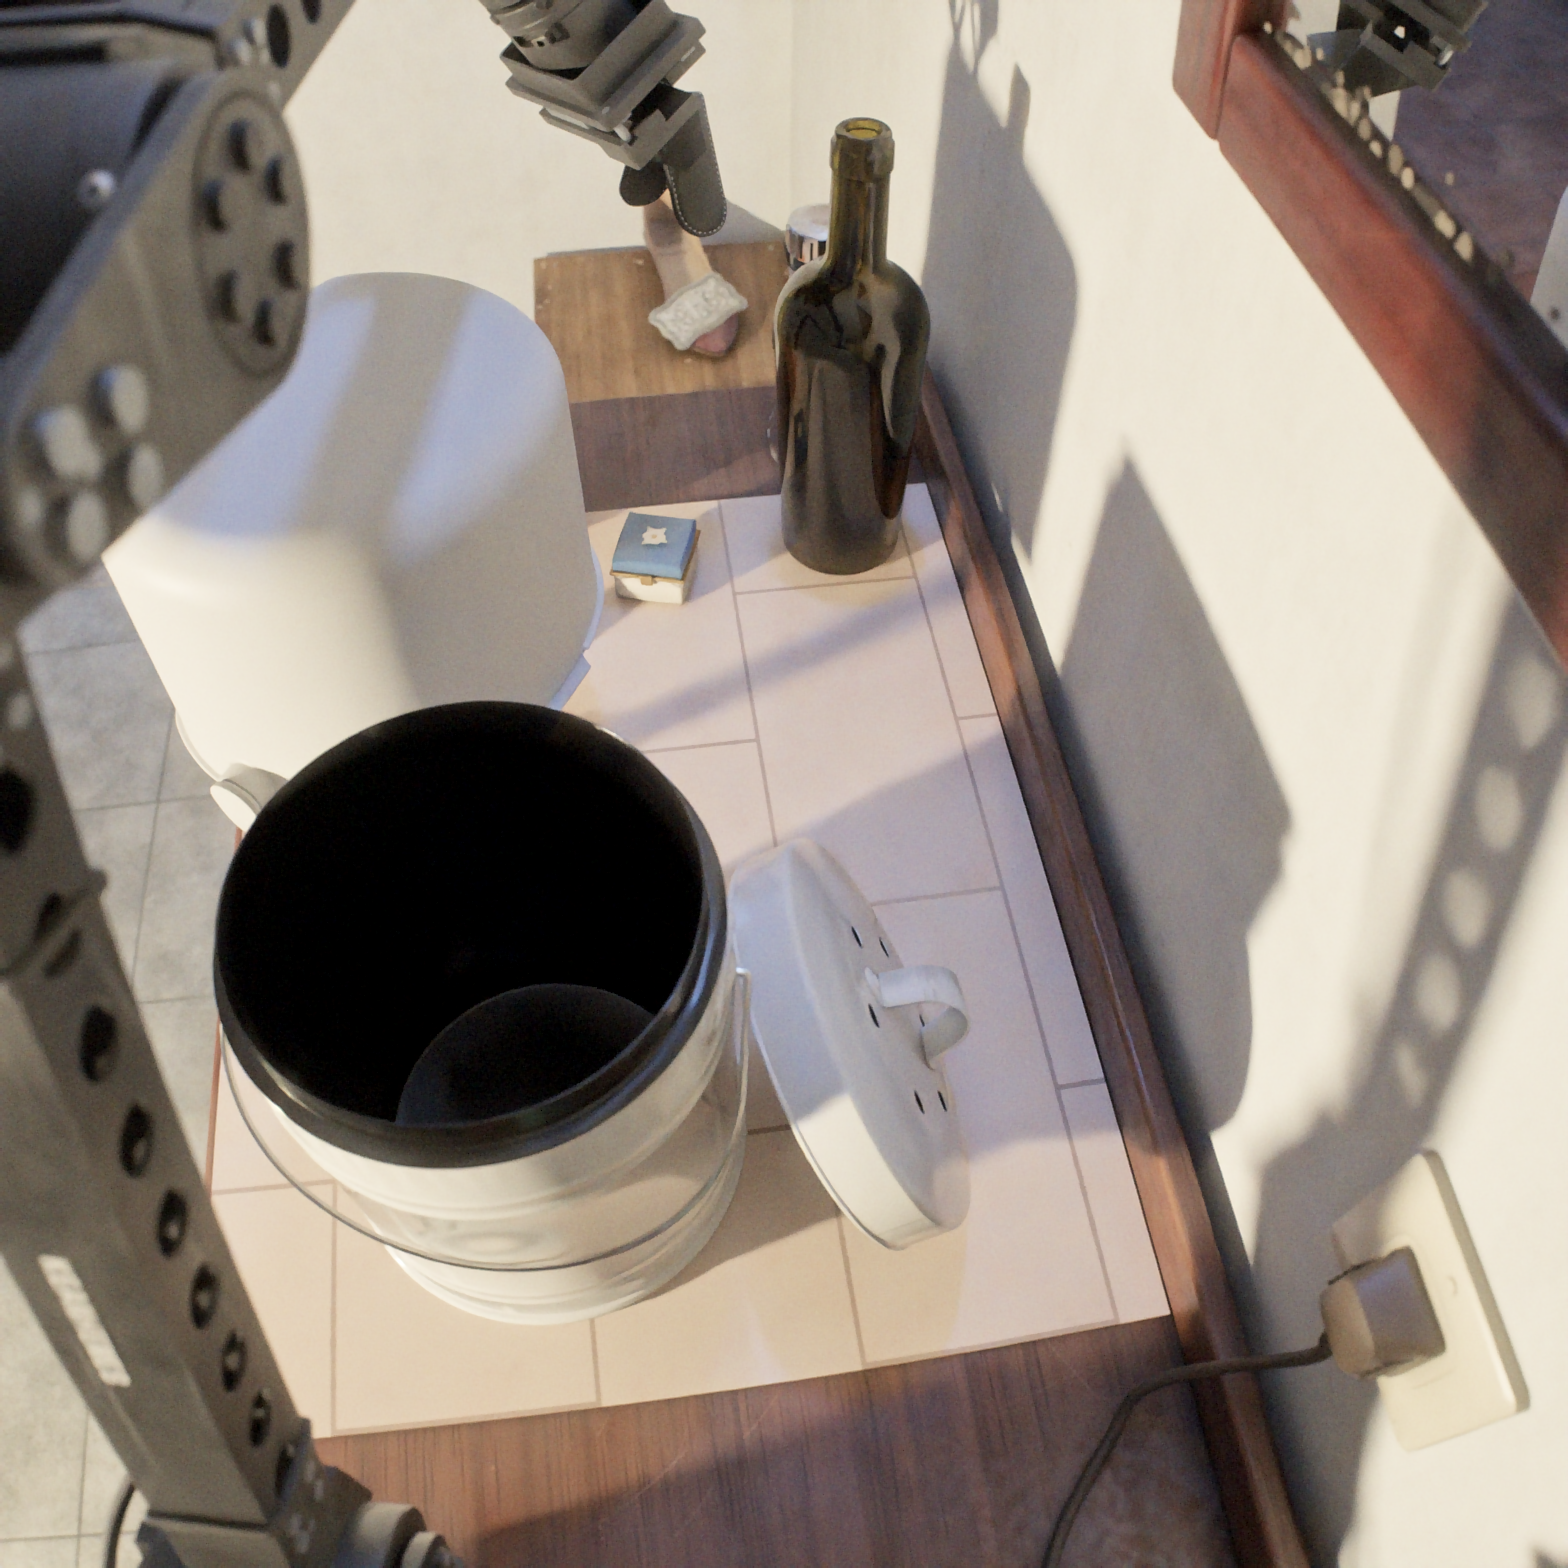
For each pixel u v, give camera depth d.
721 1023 0.463
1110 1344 0.571
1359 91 0.340
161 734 1.743
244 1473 0.296
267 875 0.465
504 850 0.561
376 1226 0.521
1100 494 0.643
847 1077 0.473
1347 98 0.347
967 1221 0.601
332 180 1.462
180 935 1.563
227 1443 0.287
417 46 1.352
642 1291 0.571
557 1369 0.556
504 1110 0.616
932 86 0.853
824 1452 0.542
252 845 0.452
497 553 0.549
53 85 0.208
